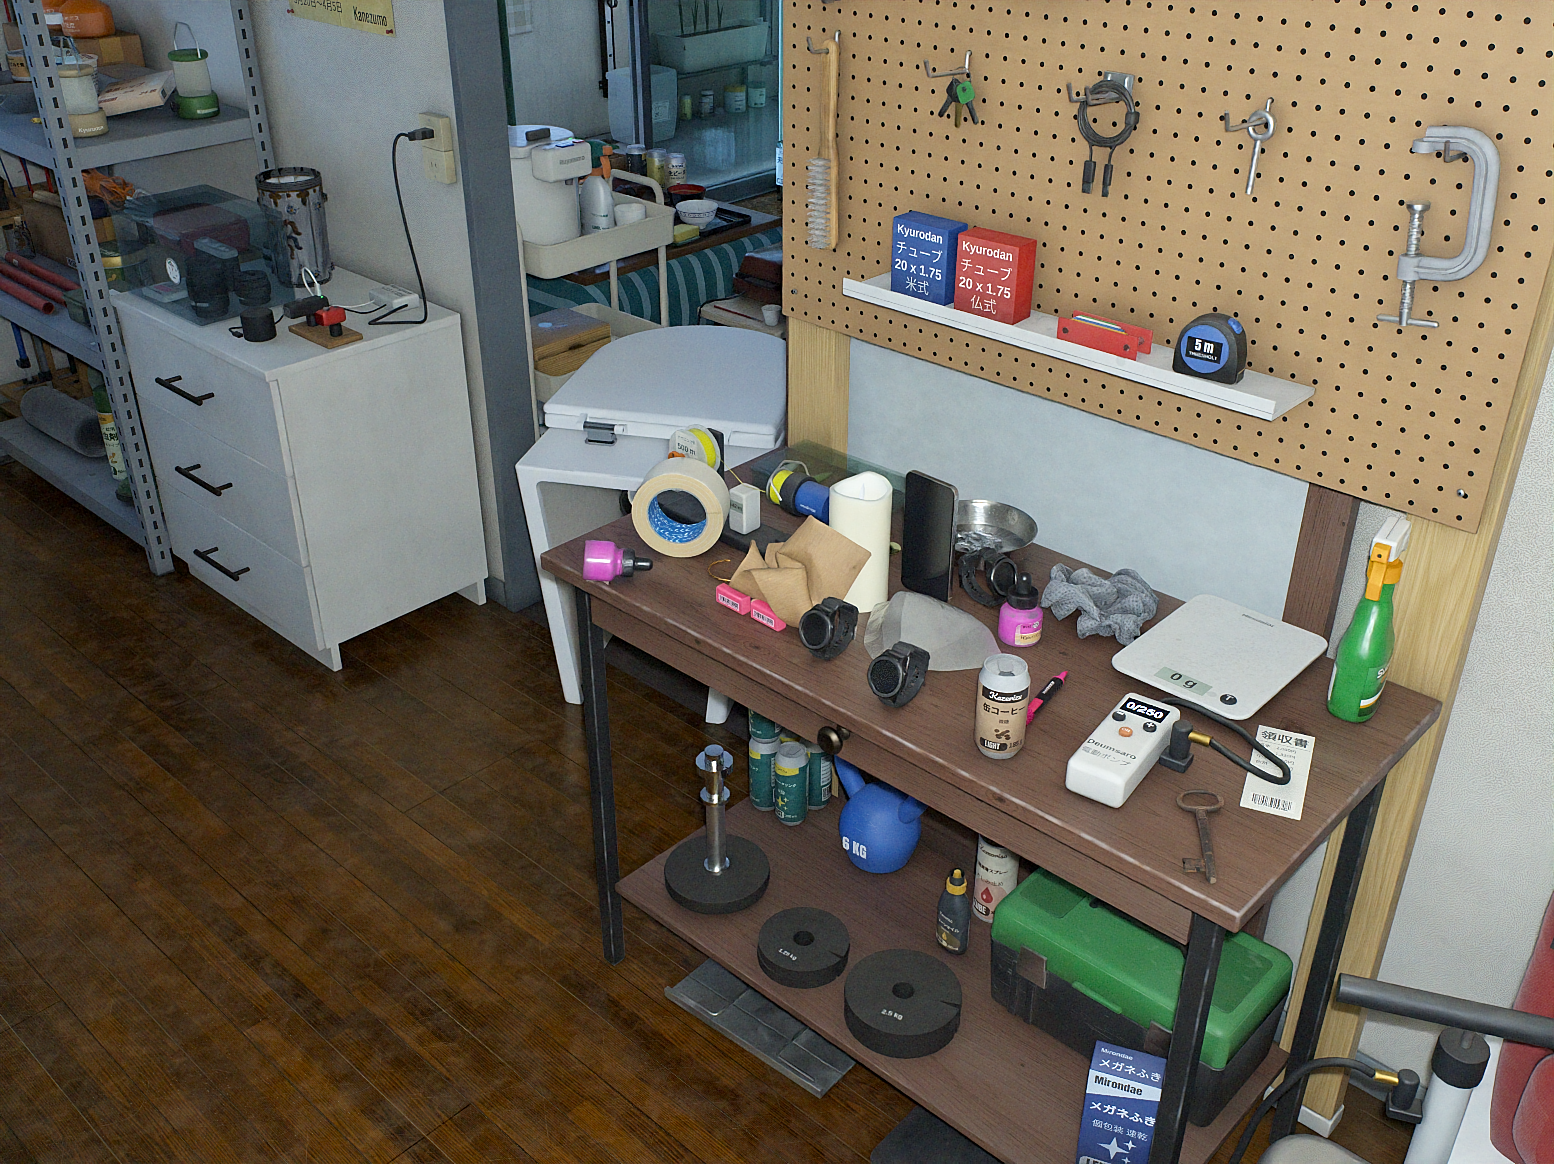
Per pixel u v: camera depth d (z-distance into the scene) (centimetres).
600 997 220.9
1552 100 132.4
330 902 238.9
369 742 277.0
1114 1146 170.9
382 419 285.2
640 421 271.9
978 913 212.7
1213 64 152.8
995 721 150.2
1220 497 184.1
